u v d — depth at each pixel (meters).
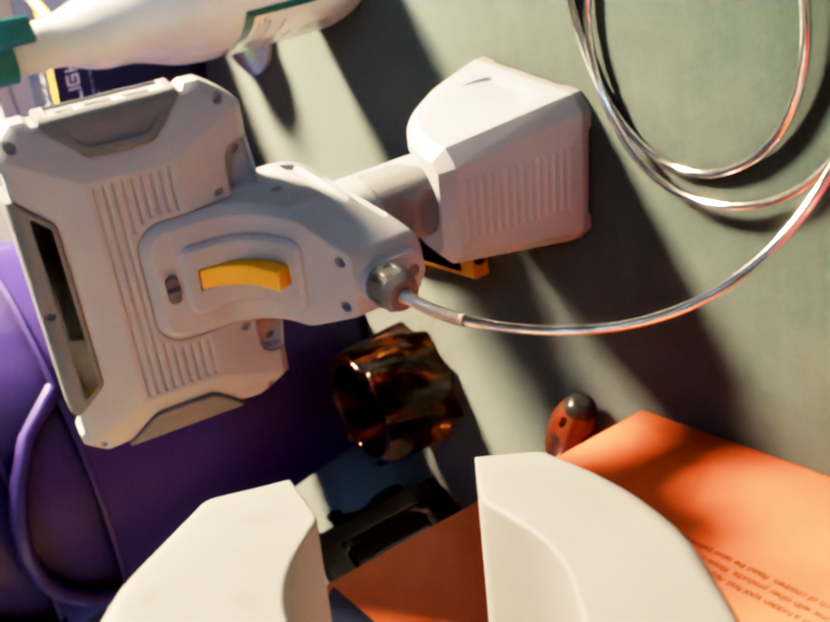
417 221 0.494
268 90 0.812
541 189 0.510
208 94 0.439
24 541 0.653
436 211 0.502
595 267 0.548
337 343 0.801
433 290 0.707
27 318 0.696
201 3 0.570
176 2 0.569
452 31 0.578
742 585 0.406
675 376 0.526
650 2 0.448
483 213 0.501
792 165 0.417
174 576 0.140
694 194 0.468
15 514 0.651
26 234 0.424
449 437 0.770
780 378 0.466
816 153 0.405
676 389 0.529
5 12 0.990
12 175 0.412
